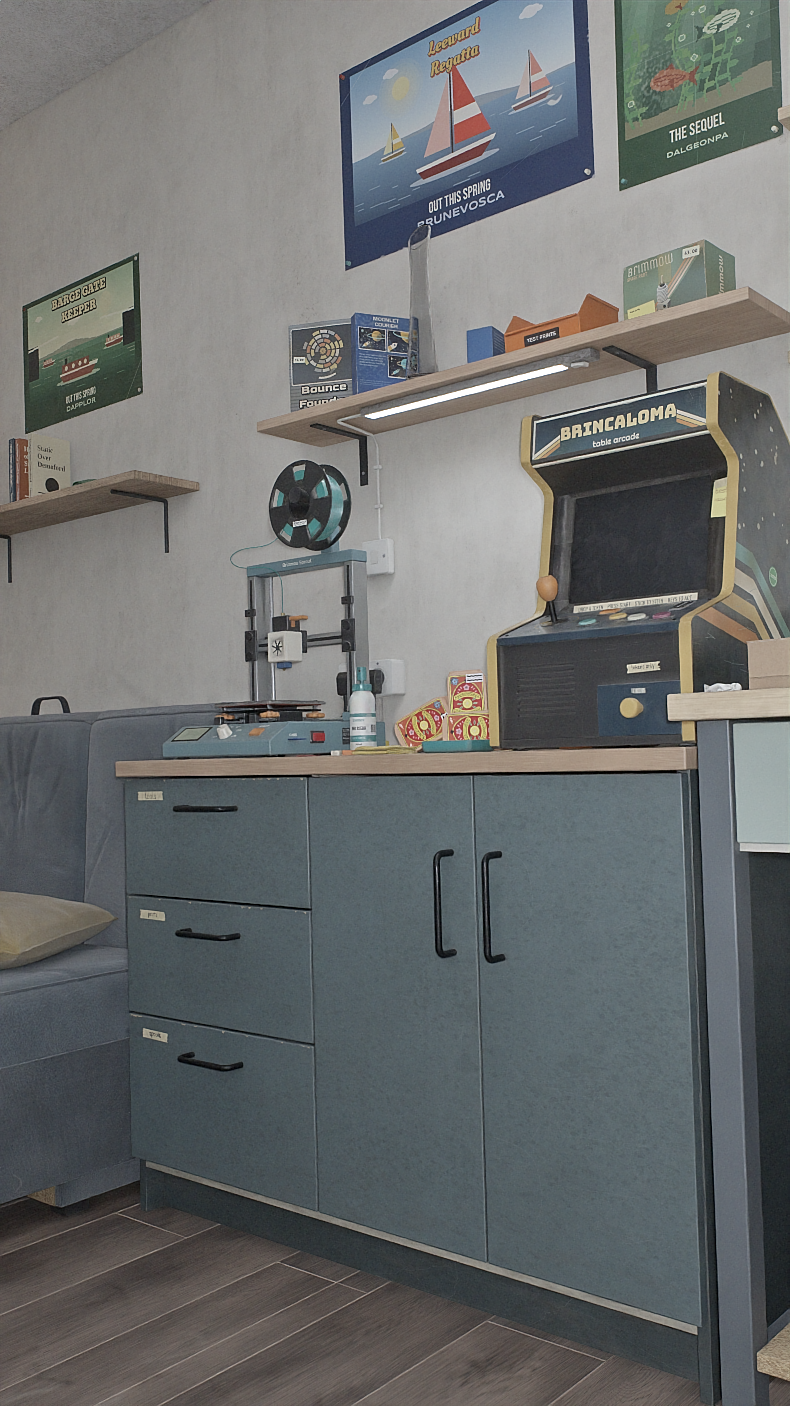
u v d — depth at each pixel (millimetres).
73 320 3190
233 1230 2099
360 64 2560
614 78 2175
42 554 3270
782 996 1711
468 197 2375
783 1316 1472
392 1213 1804
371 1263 1907
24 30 2958
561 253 2241
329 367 2474
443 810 1754
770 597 1760
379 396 2265
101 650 3101
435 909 1711
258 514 2742
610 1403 1514
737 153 2025
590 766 1588
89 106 3162
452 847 1743
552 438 1833
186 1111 2100
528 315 2285
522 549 2287
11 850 2951
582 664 1675
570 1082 1613
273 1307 1803
